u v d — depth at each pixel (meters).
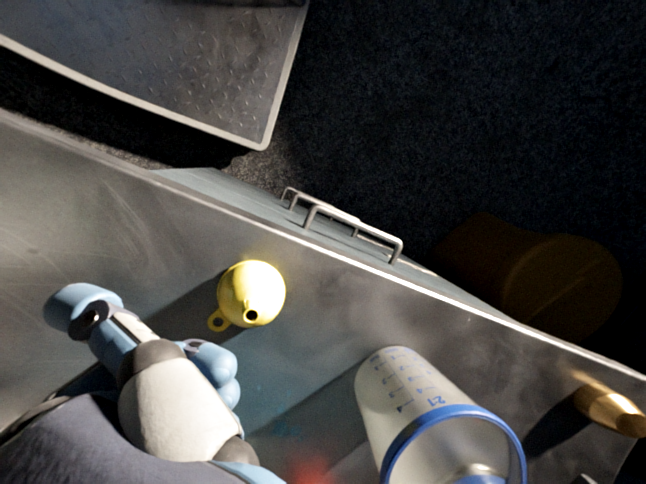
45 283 0.230
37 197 0.218
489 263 1.025
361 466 0.323
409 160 1.192
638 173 1.381
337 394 0.298
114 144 1.004
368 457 0.322
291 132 1.092
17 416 0.249
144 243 0.236
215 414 0.084
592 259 0.950
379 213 1.219
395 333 0.294
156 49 0.816
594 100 1.273
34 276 0.228
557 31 1.186
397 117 1.147
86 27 0.790
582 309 0.988
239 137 0.897
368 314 0.285
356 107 1.113
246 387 0.279
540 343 0.329
